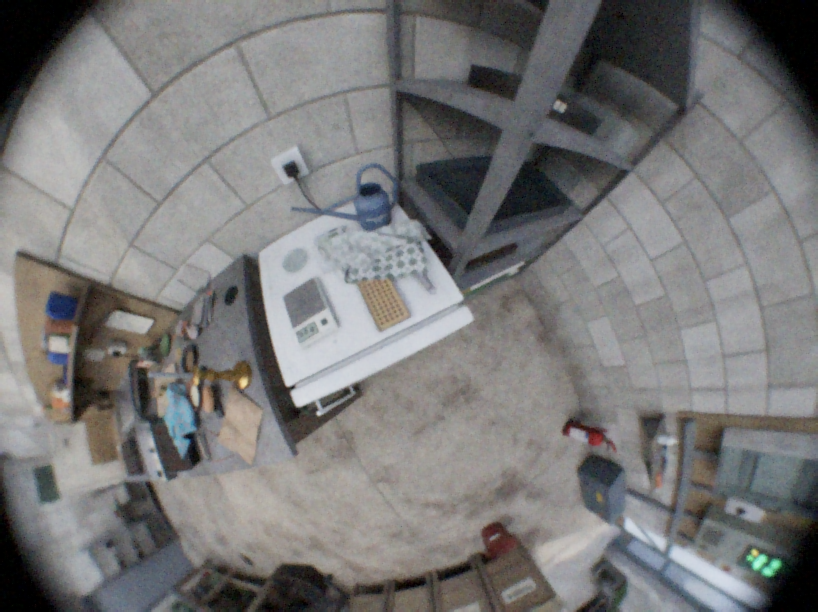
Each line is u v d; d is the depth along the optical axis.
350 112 0.264
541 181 0.546
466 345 1.260
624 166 0.211
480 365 1.224
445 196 0.438
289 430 0.380
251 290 0.509
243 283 0.440
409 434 1.100
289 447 0.333
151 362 0.294
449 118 0.359
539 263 1.094
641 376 0.519
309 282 0.424
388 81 0.206
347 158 0.400
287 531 0.767
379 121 0.317
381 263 0.455
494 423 1.115
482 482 0.990
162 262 0.238
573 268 0.838
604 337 0.766
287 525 0.793
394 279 0.452
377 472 1.018
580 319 0.926
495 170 0.203
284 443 0.332
